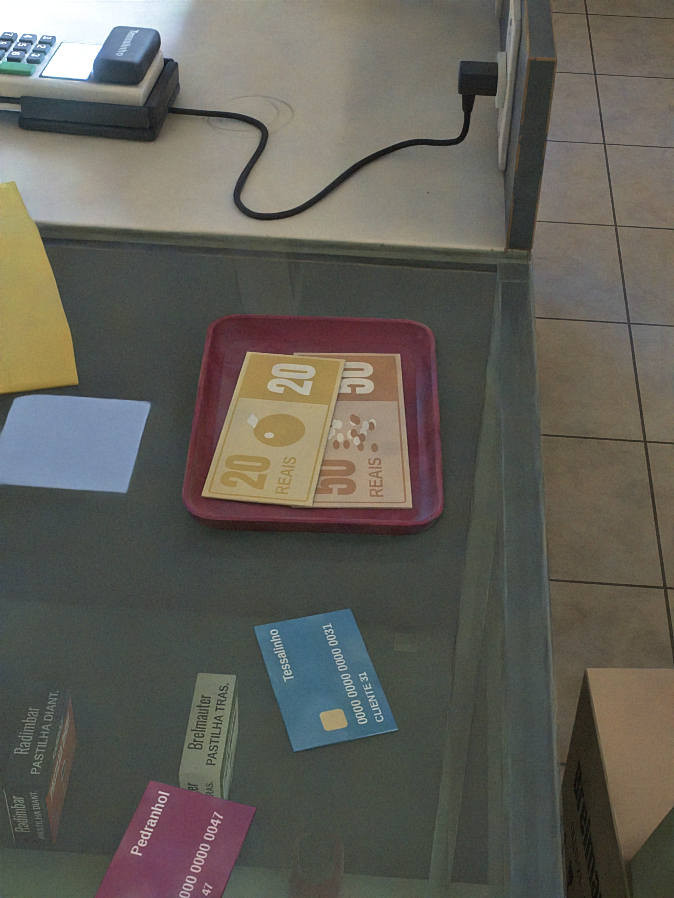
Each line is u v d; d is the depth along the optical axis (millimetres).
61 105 1170
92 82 1168
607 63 3419
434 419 896
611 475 2305
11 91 1177
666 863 1256
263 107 1232
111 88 1164
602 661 2009
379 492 859
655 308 2659
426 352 959
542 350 2553
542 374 2500
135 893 657
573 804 1560
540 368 2513
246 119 1206
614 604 2091
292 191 1129
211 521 827
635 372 2511
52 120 1182
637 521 2225
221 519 824
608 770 1406
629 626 2059
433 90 1263
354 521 824
